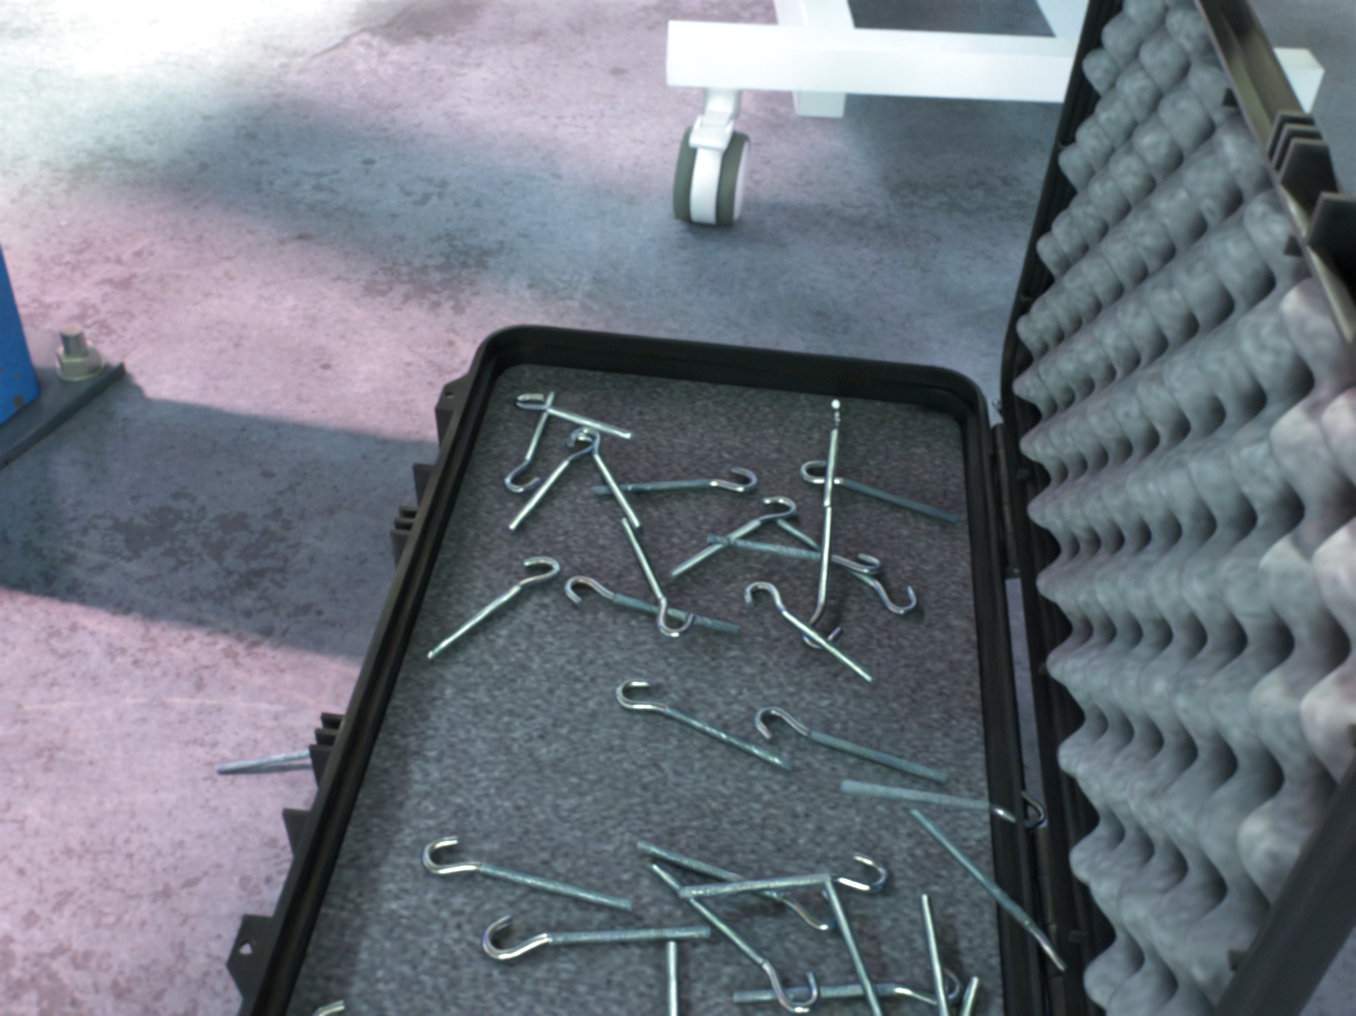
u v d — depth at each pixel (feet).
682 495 2.633
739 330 3.804
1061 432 2.312
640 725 2.223
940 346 3.799
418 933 1.932
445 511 2.524
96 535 3.093
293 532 3.133
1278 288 1.497
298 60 4.874
